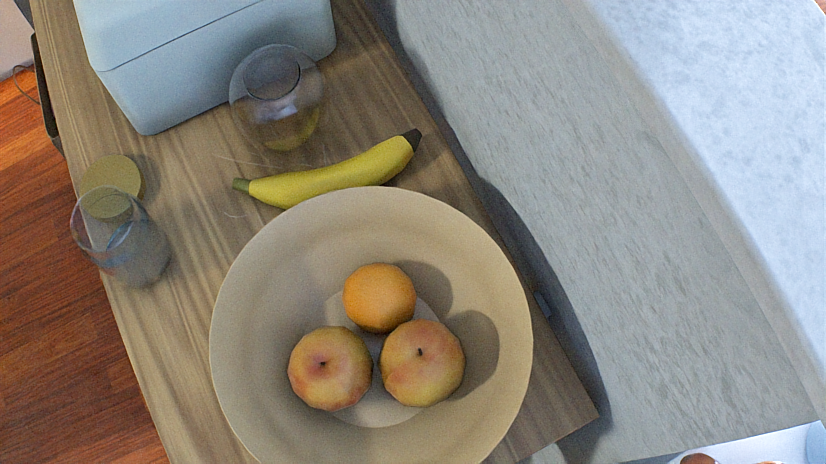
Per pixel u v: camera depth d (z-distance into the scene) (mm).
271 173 682
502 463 589
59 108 710
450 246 613
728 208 293
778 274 282
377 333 622
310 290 626
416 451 569
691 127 305
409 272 631
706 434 435
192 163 686
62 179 1667
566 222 522
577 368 654
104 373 1504
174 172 683
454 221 598
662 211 376
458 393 593
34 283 1575
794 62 318
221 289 570
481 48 527
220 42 622
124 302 638
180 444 594
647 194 384
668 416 487
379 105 706
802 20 328
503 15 460
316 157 687
